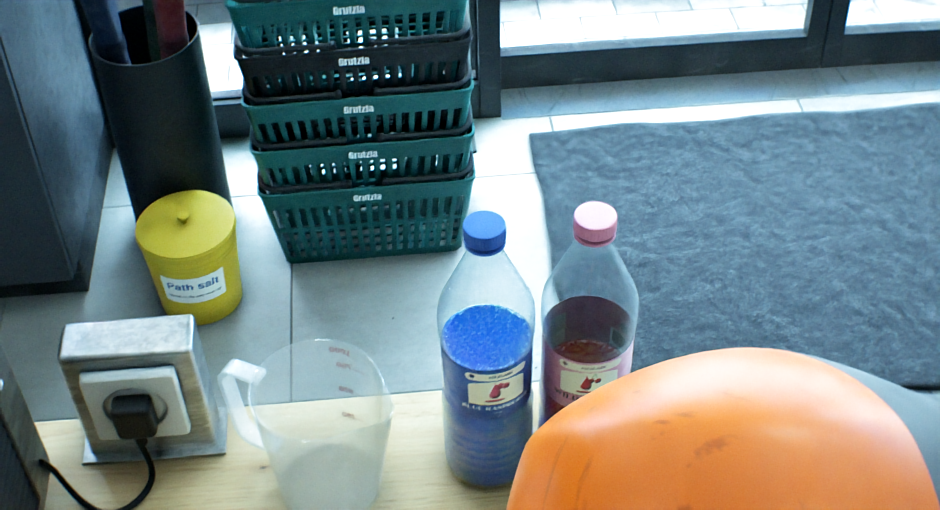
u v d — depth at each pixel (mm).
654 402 306
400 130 2407
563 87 3060
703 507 284
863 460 304
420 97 2341
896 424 320
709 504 284
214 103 2891
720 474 288
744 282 2566
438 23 2500
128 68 2326
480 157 2881
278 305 2561
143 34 2514
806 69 3095
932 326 2463
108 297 2588
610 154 2866
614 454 296
